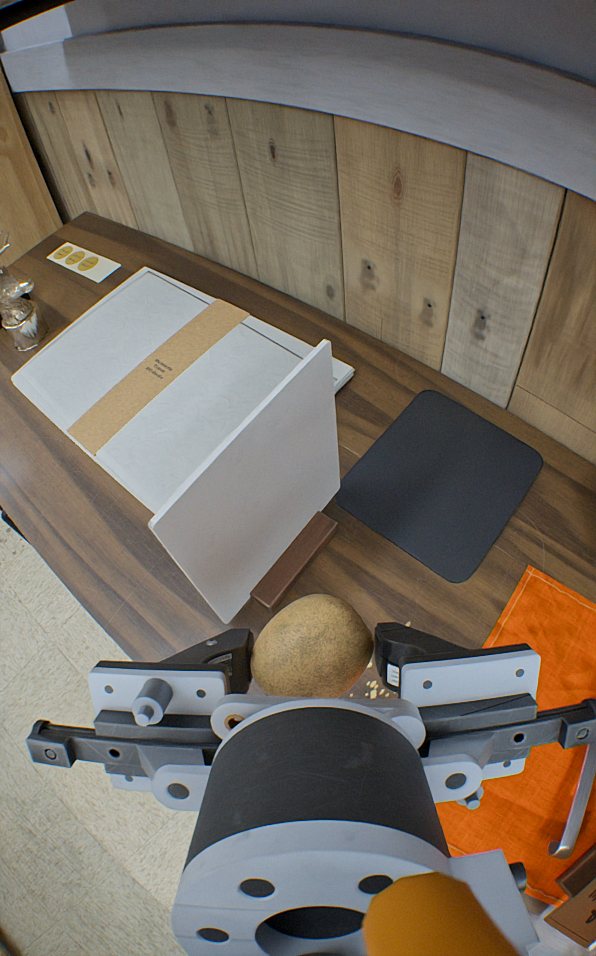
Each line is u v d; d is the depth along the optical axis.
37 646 1.391
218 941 0.074
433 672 0.145
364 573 0.489
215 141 0.552
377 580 0.484
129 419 0.592
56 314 0.737
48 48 0.539
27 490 0.574
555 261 0.391
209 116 0.522
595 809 0.346
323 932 0.082
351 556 0.499
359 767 0.095
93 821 1.122
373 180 0.460
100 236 0.841
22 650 1.387
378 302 0.593
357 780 0.091
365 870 0.070
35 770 1.197
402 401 0.585
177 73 0.463
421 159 0.405
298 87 0.396
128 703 0.148
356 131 0.424
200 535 0.348
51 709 1.291
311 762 0.096
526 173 0.346
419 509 0.512
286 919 0.081
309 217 0.560
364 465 0.543
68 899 0.995
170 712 0.148
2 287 0.619
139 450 0.568
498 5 0.241
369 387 0.600
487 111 0.308
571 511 0.497
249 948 0.073
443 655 0.153
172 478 0.545
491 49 0.276
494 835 0.351
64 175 0.862
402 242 0.499
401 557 0.493
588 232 0.346
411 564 0.489
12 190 0.828
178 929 0.073
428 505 0.513
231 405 0.586
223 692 0.147
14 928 0.928
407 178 0.432
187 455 0.558
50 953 0.894
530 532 0.491
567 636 0.433
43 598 1.469
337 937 0.082
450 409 0.569
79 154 0.767
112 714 0.146
